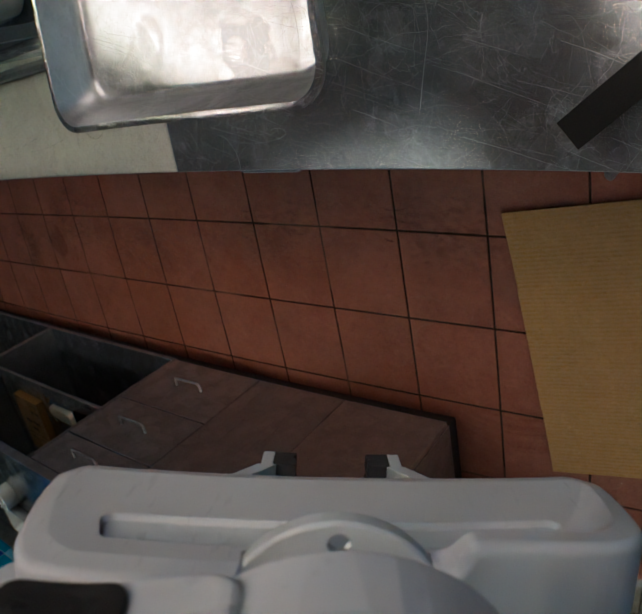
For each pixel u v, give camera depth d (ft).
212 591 0.364
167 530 0.579
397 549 0.538
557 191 5.328
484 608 0.402
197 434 6.796
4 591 0.354
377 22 2.297
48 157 3.724
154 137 3.146
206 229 7.689
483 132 2.280
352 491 0.694
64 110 2.019
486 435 6.831
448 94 2.284
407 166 2.494
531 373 6.216
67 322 10.572
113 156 3.379
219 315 8.246
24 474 6.599
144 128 3.158
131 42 1.908
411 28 2.244
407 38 2.268
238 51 1.716
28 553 0.486
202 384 7.826
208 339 8.587
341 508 0.651
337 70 2.466
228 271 7.798
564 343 5.865
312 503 0.656
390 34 2.293
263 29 1.645
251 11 1.640
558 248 5.502
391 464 0.860
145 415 7.267
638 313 5.380
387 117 2.446
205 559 0.519
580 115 1.695
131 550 0.517
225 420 7.006
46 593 0.364
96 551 0.505
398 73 2.345
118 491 0.631
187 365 8.350
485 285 6.063
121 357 9.265
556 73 2.063
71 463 6.463
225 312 8.157
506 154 2.272
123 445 6.717
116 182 8.239
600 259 5.353
